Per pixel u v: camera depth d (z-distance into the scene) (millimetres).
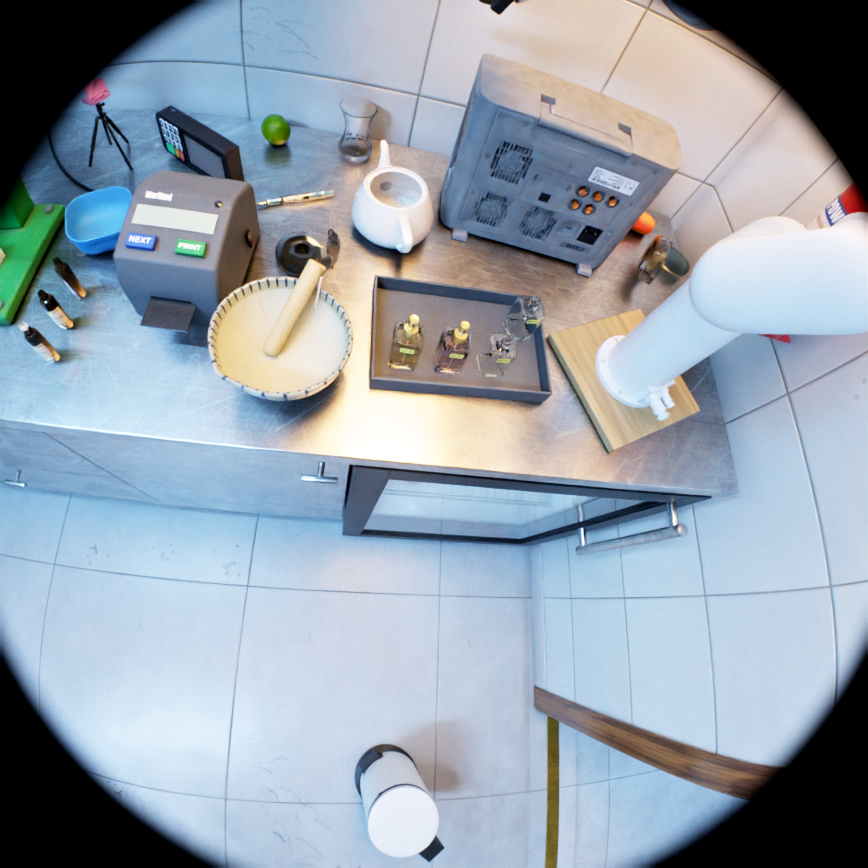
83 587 1128
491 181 616
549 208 646
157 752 1024
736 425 723
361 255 652
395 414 569
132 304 509
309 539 1332
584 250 716
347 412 555
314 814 1060
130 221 455
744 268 358
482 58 530
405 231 591
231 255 510
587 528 999
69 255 542
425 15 558
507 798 1180
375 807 887
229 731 1092
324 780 1100
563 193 619
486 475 589
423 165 759
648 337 563
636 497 690
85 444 655
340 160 718
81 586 1127
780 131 628
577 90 555
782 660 566
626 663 924
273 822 1027
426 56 618
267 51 603
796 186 609
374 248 662
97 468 801
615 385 641
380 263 654
